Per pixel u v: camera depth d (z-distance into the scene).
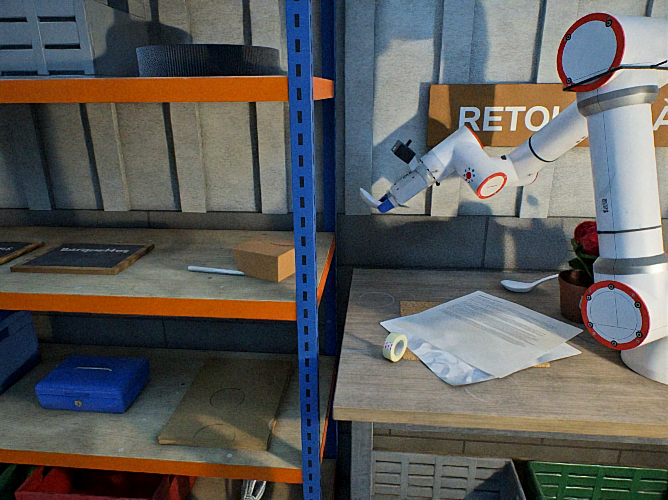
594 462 1.518
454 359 0.923
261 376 1.383
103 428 1.214
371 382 0.859
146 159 1.410
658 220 0.750
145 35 1.152
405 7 1.210
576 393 0.823
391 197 1.195
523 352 0.944
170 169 1.413
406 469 1.347
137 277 1.068
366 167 1.333
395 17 1.220
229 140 1.367
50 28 0.896
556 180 1.315
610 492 1.307
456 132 1.162
